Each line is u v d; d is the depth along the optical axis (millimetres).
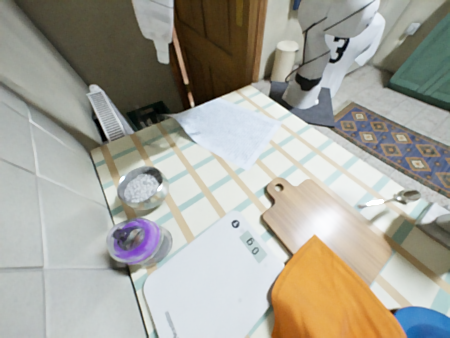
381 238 328
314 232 332
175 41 2803
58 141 353
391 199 381
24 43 564
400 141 1516
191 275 288
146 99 1439
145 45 1191
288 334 238
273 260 302
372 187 410
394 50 2115
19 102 319
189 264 297
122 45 1121
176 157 458
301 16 596
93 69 1116
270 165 445
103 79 1179
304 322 221
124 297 260
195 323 255
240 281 284
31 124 309
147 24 199
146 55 1232
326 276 290
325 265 299
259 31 1651
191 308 264
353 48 1430
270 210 357
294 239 324
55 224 223
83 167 381
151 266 311
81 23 967
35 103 377
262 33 1679
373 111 1763
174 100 1601
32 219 199
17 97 324
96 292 219
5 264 155
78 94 772
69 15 929
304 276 289
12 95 315
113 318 221
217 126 530
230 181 416
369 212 373
